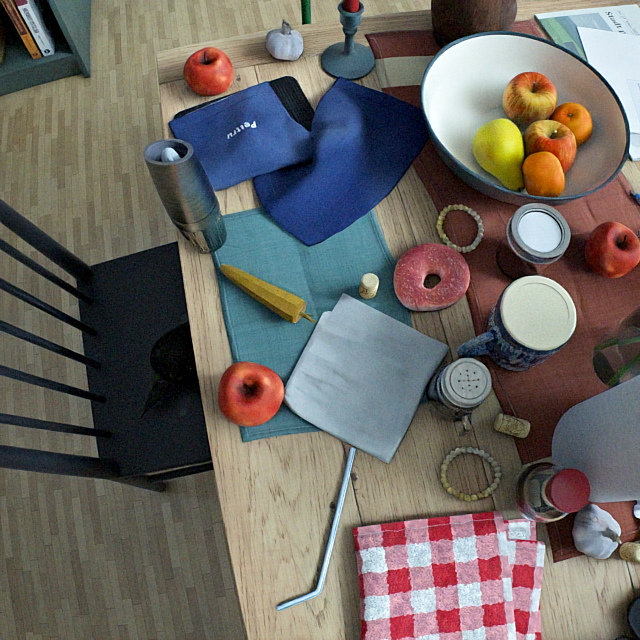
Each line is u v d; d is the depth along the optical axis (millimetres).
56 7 1471
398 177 746
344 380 652
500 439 630
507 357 608
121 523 1294
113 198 1602
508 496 607
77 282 1016
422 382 639
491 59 769
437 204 733
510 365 630
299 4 1871
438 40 821
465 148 750
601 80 711
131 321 988
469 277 680
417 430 636
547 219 630
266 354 668
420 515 603
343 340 668
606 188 742
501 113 779
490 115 777
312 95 801
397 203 736
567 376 652
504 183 708
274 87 804
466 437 632
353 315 680
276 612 570
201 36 1823
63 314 881
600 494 550
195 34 1827
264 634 562
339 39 841
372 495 612
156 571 1256
